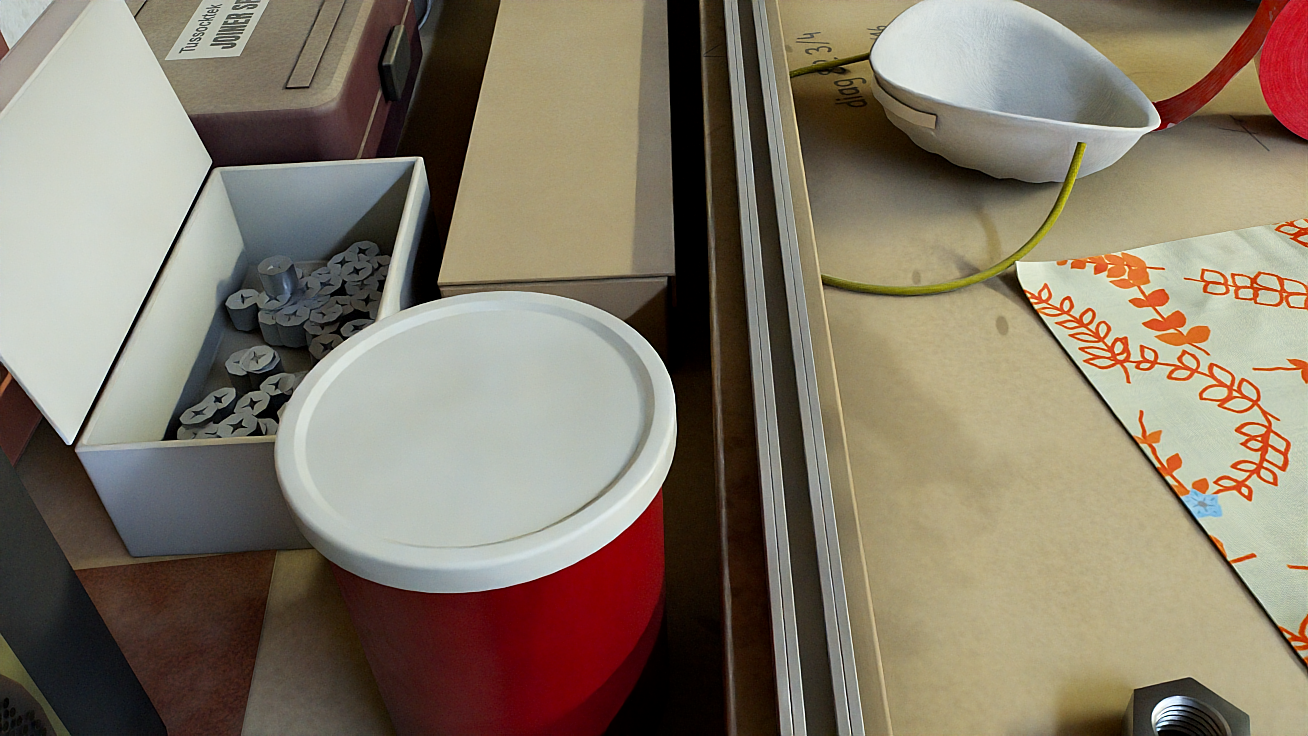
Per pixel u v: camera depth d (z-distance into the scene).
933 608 0.373
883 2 0.712
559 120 0.519
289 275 0.483
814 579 0.305
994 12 0.600
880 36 0.560
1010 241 0.521
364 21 0.554
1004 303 0.488
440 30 0.712
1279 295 0.480
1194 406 0.435
